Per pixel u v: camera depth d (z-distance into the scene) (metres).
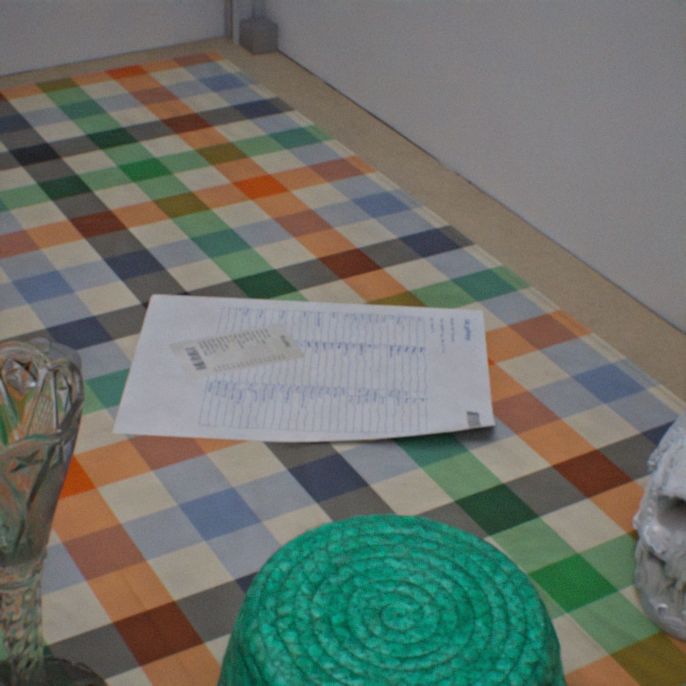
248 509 1.001
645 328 1.229
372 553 0.783
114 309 1.221
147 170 1.453
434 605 0.753
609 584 0.948
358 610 0.747
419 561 0.780
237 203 1.397
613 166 1.248
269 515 0.996
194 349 1.170
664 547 0.878
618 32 1.191
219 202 1.397
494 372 1.160
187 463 1.043
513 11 1.313
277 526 0.987
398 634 0.735
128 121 1.556
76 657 0.872
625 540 0.987
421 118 1.507
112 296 1.239
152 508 0.997
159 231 1.342
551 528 0.996
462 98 1.428
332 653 0.722
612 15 1.192
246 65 1.710
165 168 1.458
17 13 1.628
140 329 1.195
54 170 1.446
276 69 1.702
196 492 1.015
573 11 1.236
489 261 1.317
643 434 1.095
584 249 1.318
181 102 1.605
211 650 0.883
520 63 1.326
